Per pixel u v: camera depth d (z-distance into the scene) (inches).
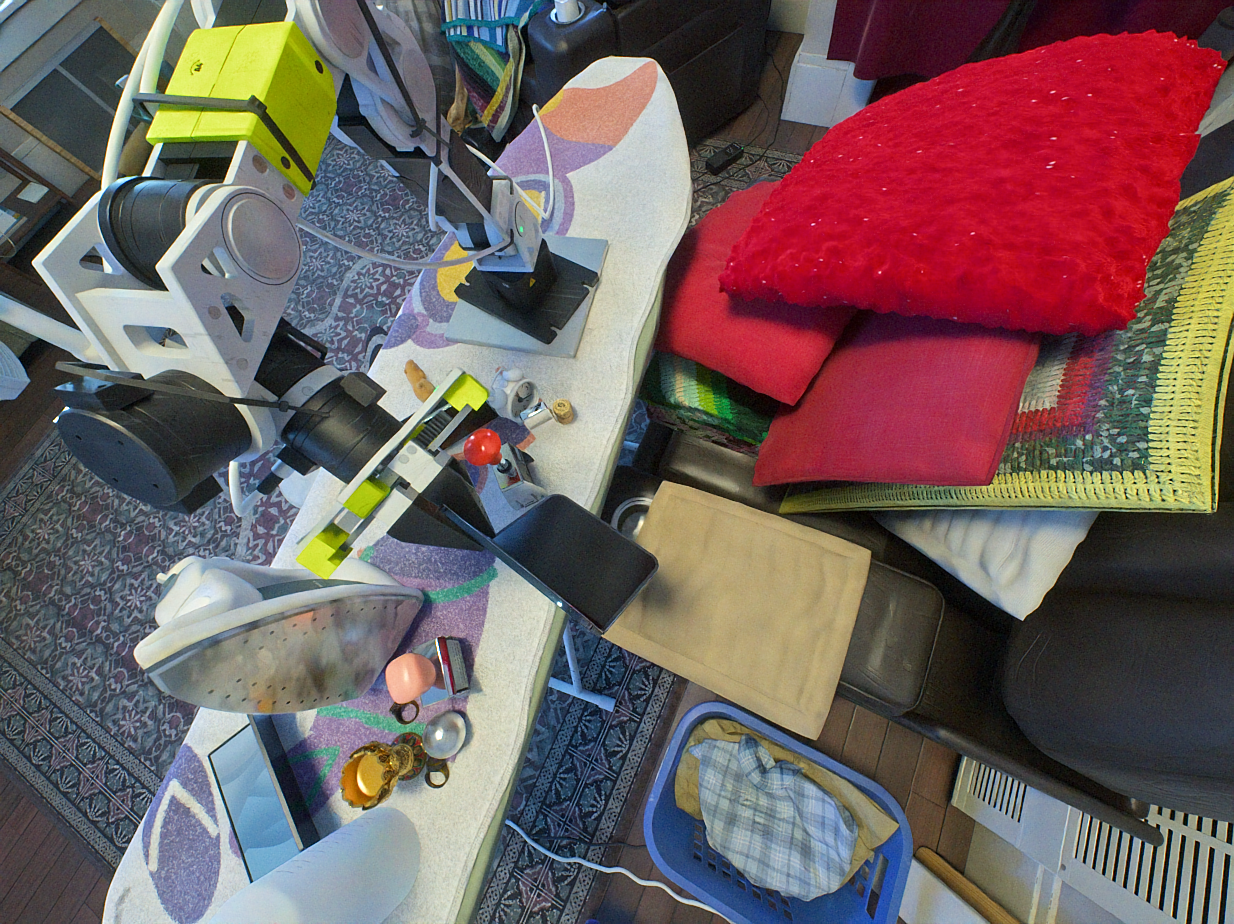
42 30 86.99
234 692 12.86
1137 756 17.03
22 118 88.10
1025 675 20.54
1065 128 16.83
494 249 19.51
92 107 94.68
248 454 10.34
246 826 18.89
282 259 9.47
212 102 8.98
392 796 18.75
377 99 12.30
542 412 21.31
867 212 19.26
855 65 61.95
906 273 17.85
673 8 55.88
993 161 17.56
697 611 23.95
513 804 48.42
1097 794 24.95
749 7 61.79
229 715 20.76
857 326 25.45
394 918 17.36
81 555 66.78
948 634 28.89
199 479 9.14
